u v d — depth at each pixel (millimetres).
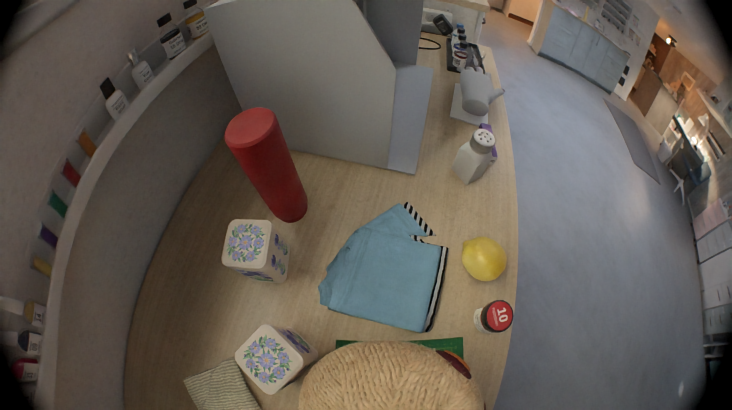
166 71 237
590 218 1186
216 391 236
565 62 2189
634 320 743
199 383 238
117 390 169
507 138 486
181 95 362
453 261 355
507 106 1709
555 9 1664
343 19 225
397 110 513
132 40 199
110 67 180
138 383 212
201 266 350
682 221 1011
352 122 362
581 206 1235
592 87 2131
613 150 1526
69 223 123
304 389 204
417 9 475
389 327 309
